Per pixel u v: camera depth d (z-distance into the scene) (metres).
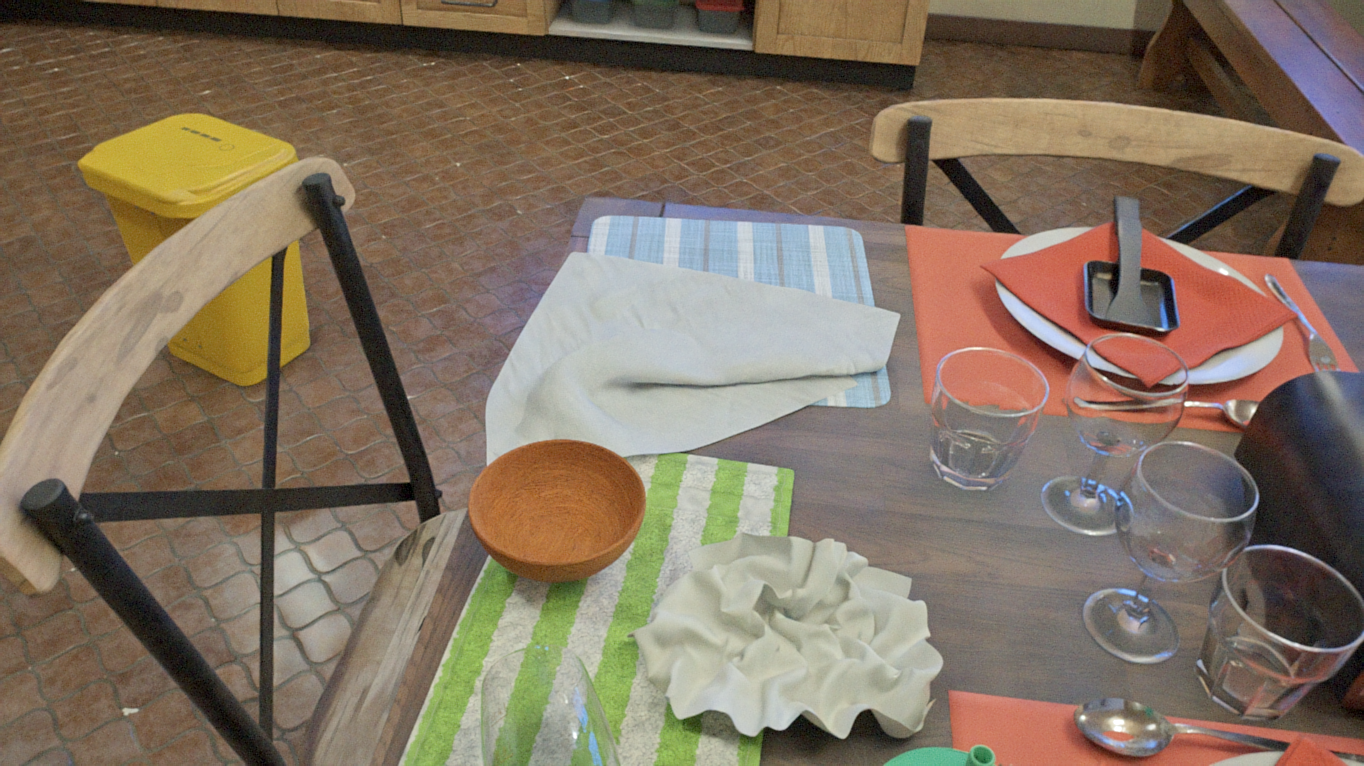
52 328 2.226
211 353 2.075
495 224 2.623
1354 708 0.672
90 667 1.582
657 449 0.844
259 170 1.898
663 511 0.797
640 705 0.665
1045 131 1.203
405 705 0.663
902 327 1.000
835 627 0.709
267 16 3.451
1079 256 1.077
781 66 3.364
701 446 0.859
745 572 0.720
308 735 0.989
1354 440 0.736
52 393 0.752
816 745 0.652
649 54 3.388
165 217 1.872
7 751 1.470
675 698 0.645
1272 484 0.784
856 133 3.096
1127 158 1.204
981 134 1.197
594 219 1.134
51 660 1.590
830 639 0.698
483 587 0.734
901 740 0.657
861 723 0.665
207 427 2.004
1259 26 2.620
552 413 0.856
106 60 3.310
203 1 3.375
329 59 3.372
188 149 1.922
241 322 2.007
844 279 1.059
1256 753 0.658
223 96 3.134
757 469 0.836
